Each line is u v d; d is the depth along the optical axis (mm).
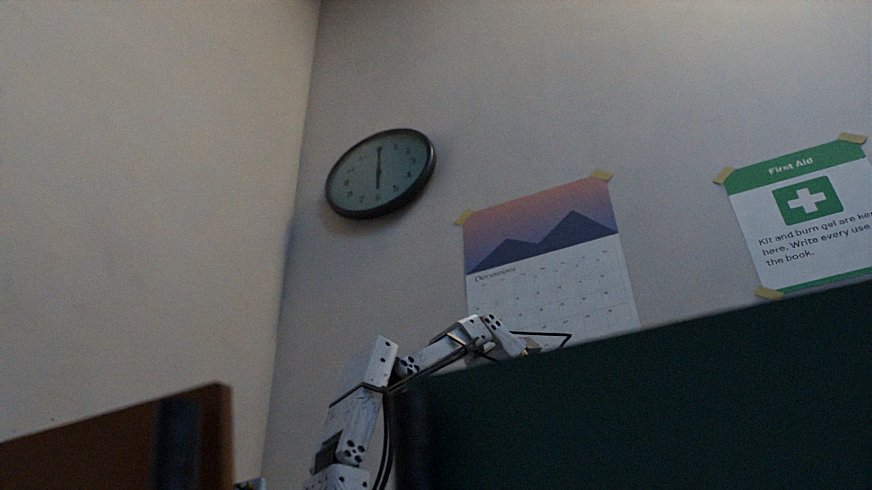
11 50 1176
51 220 1143
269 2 2061
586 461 336
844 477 295
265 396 1484
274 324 1592
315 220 1760
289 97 1988
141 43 1485
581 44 1728
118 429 400
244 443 1382
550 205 1479
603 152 1504
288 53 2066
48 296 1093
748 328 332
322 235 1718
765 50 1480
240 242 1576
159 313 1291
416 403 350
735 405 321
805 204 1243
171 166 1448
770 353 324
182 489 337
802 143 1317
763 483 305
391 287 1532
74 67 1292
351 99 1993
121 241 1263
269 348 1548
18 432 980
